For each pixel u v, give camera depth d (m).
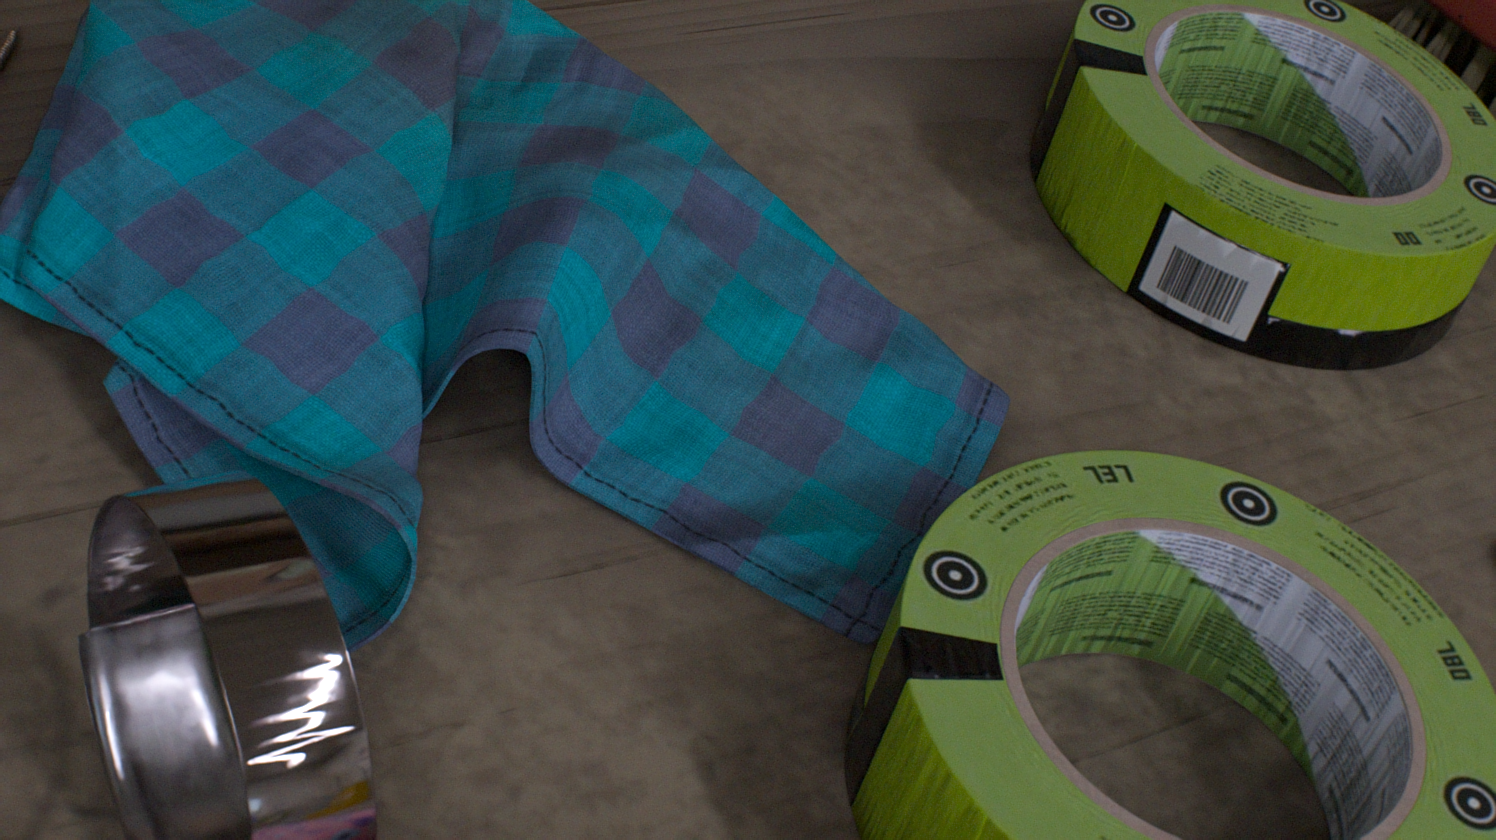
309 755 0.320
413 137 0.497
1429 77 0.586
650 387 0.482
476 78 0.537
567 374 0.465
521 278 0.460
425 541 0.446
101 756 0.377
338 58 0.510
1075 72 0.554
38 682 0.401
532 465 0.467
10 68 0.529
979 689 0.394
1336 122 0.601
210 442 0.446
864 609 0.452
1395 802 0.394
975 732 0.387
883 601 0.455
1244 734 0.450
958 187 0.569
